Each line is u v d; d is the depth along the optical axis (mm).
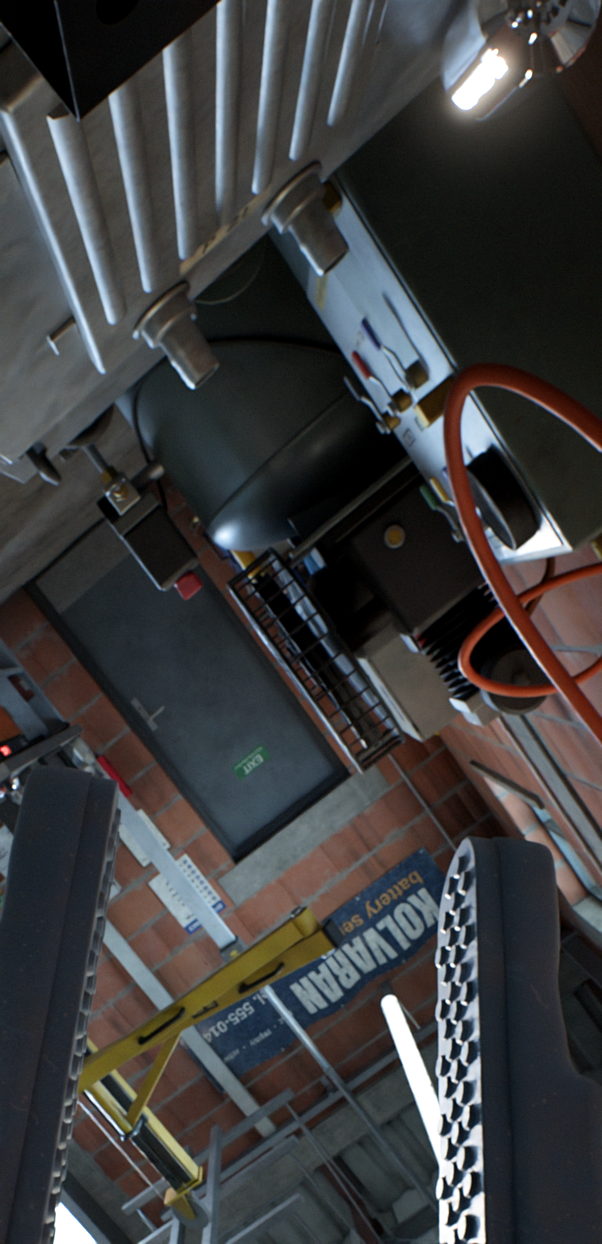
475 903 148
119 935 7676
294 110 462
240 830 7629
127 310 523
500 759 5302
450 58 539
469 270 889
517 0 490
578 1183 130
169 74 356
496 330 902
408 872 7540
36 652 7137
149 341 564
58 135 338
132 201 419
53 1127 125
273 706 7375
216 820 7609
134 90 346
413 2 492
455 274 890
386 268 906
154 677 7322
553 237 881
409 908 7626
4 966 133
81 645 7247
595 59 1141
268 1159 6293
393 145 864
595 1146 133
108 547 7078
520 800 6526
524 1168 130
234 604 7043
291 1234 8532
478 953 144
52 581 7142
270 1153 6289
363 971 7766
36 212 390
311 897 7620
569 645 2750
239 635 7239
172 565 1647
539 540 1019
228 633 7235
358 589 1736
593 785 3669
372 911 7628
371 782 7375
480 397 919
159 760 7438
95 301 489
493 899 148
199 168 444
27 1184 121
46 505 5666
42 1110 126
